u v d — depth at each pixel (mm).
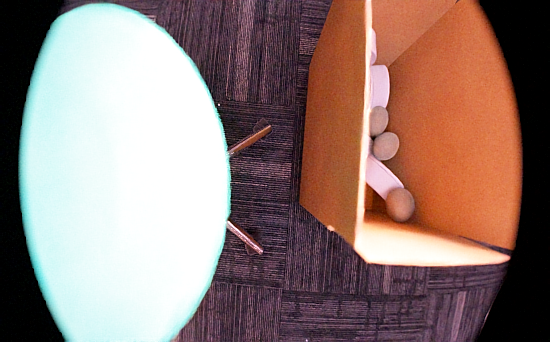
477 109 318
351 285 683
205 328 674
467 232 323
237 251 683
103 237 168
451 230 358
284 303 679
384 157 540
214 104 696
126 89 176
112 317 171
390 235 319
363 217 479
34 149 169
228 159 564
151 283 173
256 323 677
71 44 177
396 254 243
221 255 682
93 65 175
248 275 681
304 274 683
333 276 683
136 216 171
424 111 460
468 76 336
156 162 175
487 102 297
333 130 363
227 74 699
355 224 232
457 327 681
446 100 392
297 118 697
